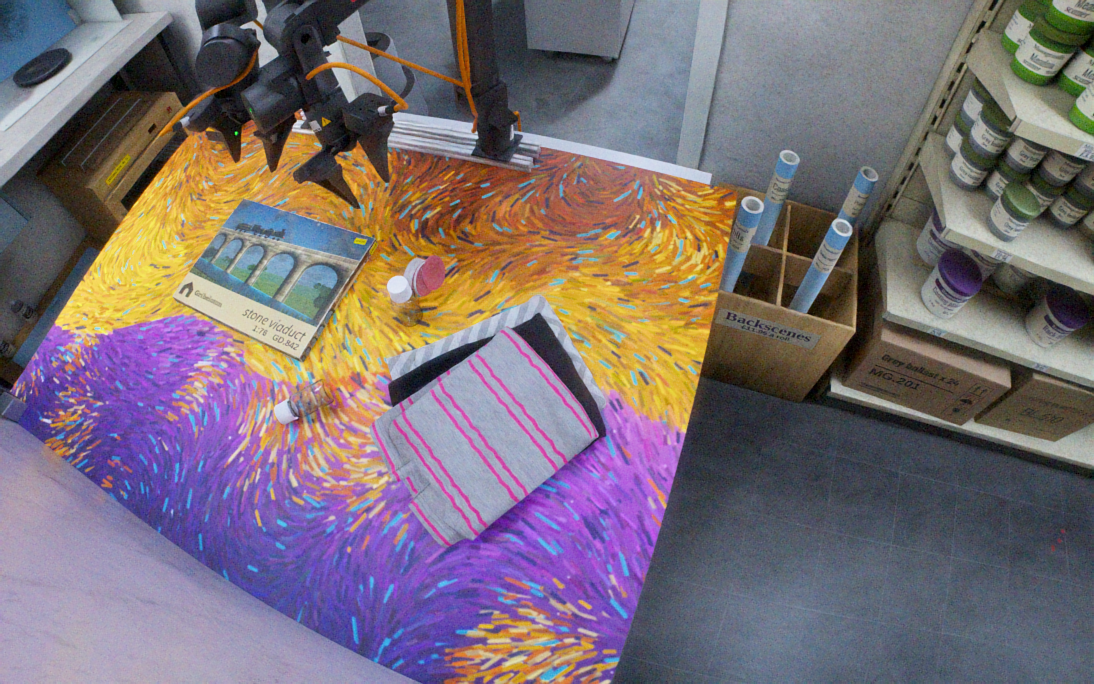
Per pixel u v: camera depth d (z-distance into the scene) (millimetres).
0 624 187
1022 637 1181
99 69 1307
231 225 935
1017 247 891
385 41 1957
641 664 1275
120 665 209
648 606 1350
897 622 1256
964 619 1229
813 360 1401
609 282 856
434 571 657
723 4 1069
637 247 886
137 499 699
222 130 726
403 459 724
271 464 730
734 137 1381
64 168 1542
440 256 893
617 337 809
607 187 952
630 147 2154
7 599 209
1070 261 870
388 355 809
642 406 756
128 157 1575
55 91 1277
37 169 1617
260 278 869
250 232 922
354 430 753
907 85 1051
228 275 877
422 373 774
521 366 748
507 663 599
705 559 1402
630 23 2627
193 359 818
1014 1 757
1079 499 1356
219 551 665
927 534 1370
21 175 1564
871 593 1308
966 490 1419
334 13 572
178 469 725
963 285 1059
